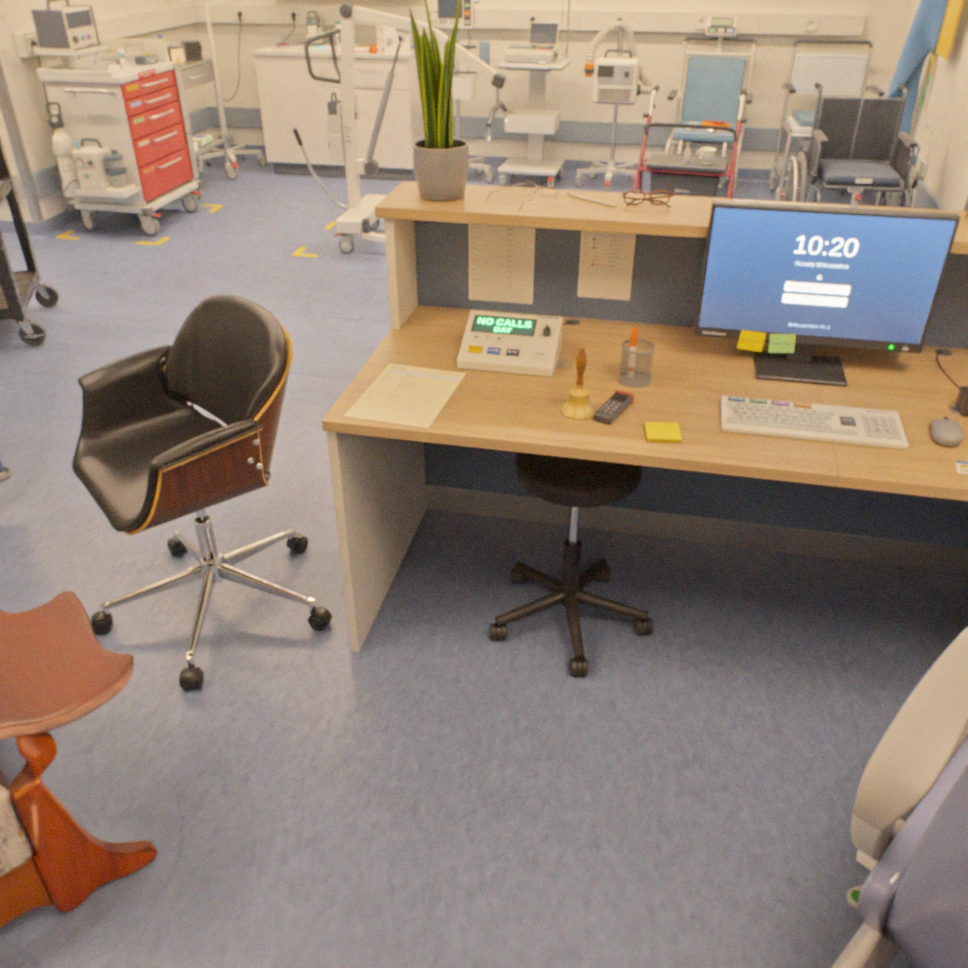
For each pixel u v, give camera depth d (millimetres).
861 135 4934
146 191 5498
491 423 2024
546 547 2863
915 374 2235
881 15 6048
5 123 5271
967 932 1262
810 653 2448
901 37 6092
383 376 2227
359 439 2247
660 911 1814
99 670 1653
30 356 4120
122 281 4968
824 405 2054
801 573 2746
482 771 2113
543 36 6299
